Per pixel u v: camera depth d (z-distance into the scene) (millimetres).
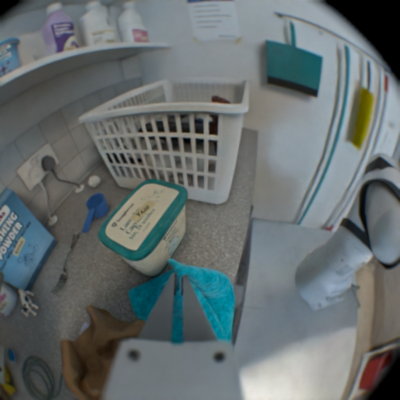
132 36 359
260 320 334
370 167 134
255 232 495
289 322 308
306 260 366
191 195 447
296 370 215
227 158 316
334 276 236
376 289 632
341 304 277
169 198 309
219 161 327
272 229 490
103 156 443
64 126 465
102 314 275
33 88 290
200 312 130
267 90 541
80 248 412
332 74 277
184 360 64
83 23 211
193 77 642
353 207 196
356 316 226
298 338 272
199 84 663
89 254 397
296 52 281
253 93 587
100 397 149
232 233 380
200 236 387
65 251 412
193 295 155
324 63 263
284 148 719
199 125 447
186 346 74
